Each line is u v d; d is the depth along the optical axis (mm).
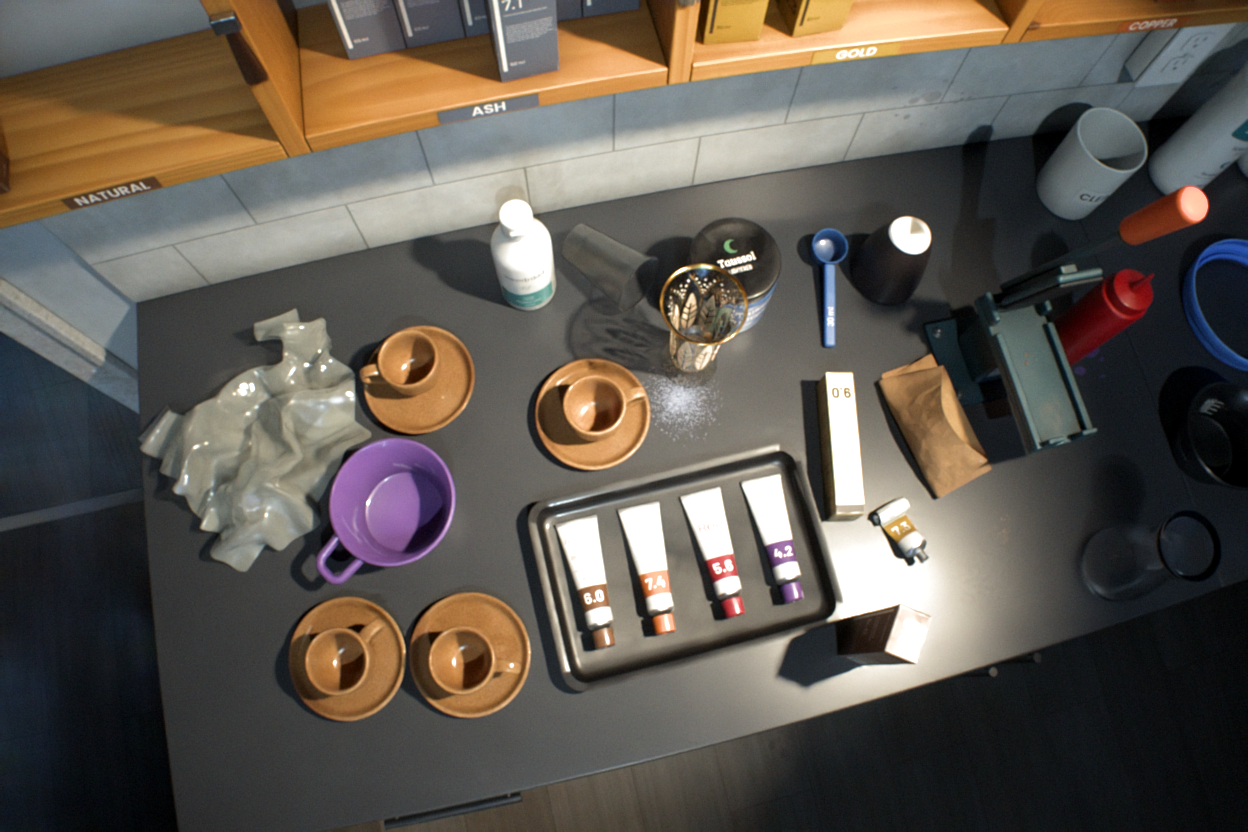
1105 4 639
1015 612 866
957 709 1717
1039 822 1652
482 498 876
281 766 785
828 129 942
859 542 881
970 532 890
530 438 897
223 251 875
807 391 928
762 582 860
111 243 802
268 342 915
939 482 883
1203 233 1024
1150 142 1063
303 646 813
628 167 928
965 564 880
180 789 771
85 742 1601
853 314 959
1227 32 836
